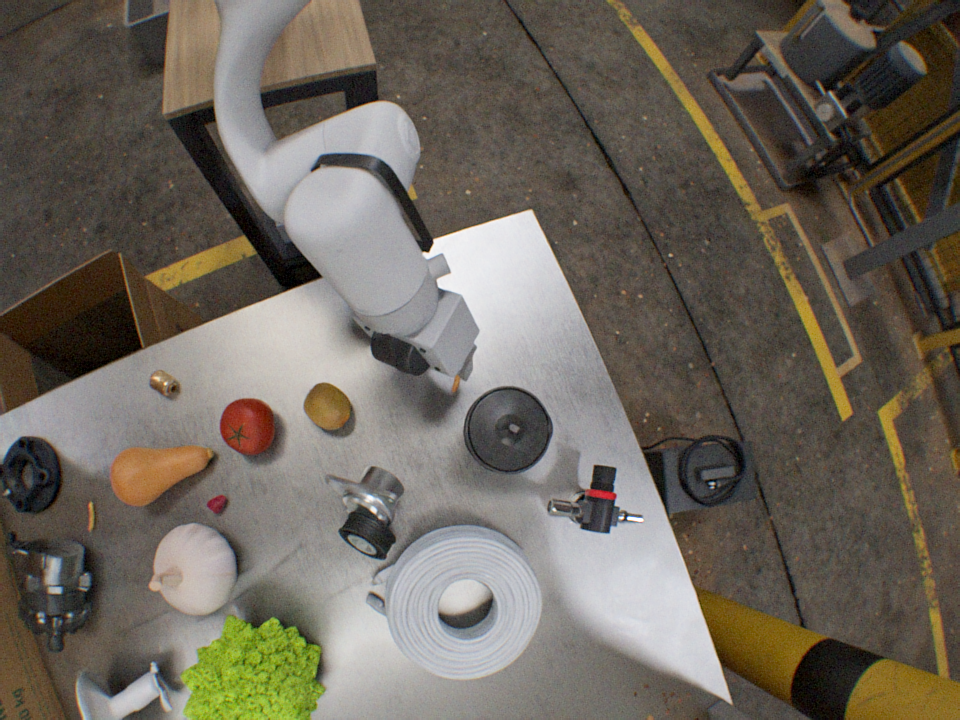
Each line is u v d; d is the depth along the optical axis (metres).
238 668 0.361
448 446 0.536
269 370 0.528
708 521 1.370
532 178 1.548
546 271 0.599
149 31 1.318
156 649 0.436
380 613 0.485
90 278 0.861
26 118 1.363
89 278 0.859
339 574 0.489
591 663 0.499
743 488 1.096
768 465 1.438
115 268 0.885
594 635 0.507
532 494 0.536
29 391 0.845
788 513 1.411
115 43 1.485
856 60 1.265
